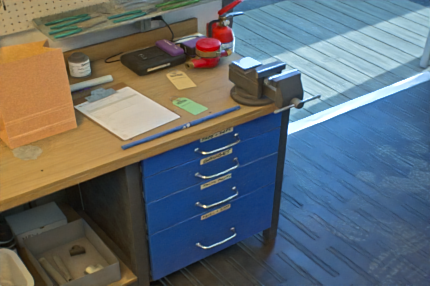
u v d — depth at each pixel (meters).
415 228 2.934
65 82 1.992
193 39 2.538
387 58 4.277
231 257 2.783
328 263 2.755
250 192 2.544
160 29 2.586
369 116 3.699
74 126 2.111
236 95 2.247
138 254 2.395
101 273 2.381
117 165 1.992
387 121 3.657
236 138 2.265
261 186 2.557
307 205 3.063
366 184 3.193
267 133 2.377
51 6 2.251
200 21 2.706
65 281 2.430
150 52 2.444
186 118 2.161
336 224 2.955
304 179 3.225
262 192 2.586
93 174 1.956
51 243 2.580
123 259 2.594
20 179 1.892
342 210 3.034
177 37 2.660
